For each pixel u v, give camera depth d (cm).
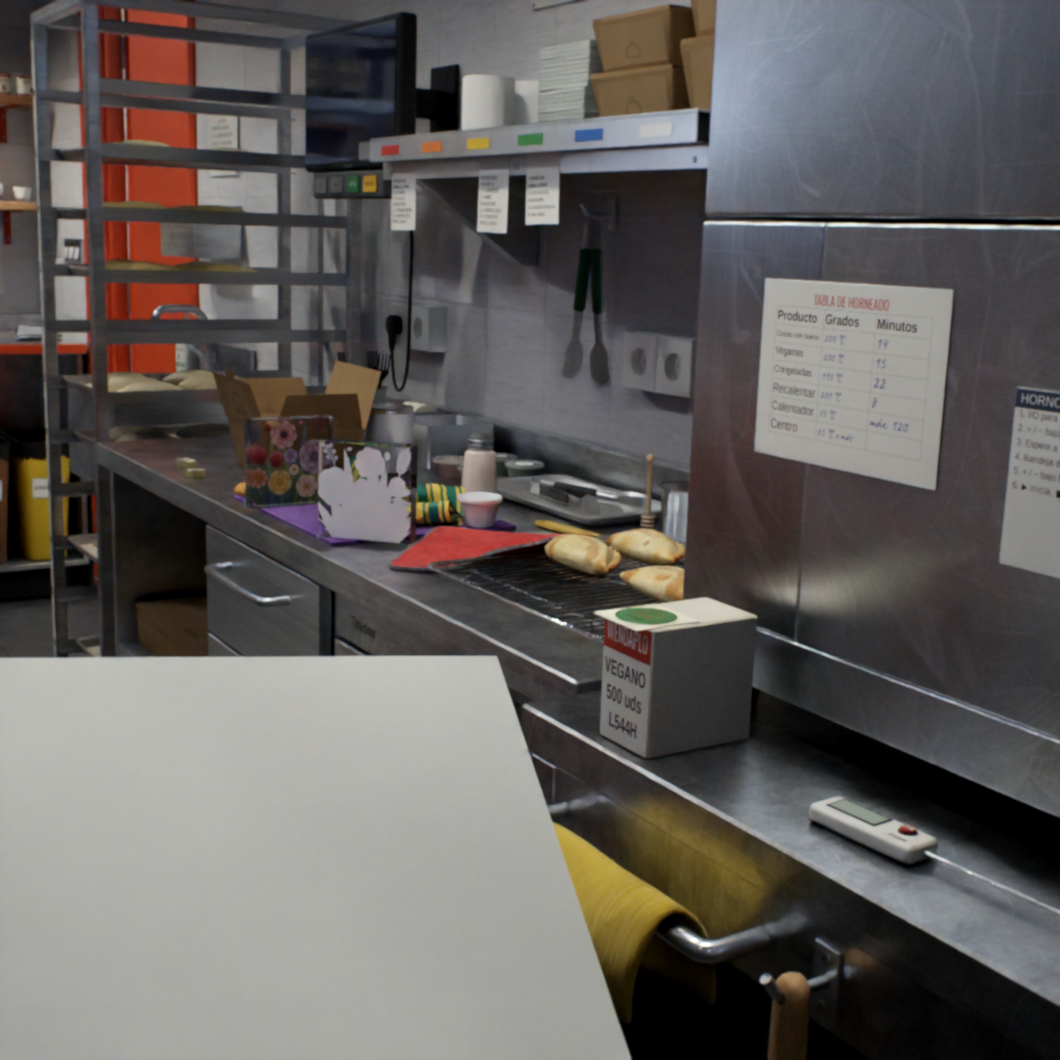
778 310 113.2
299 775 74.9
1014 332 94.2
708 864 103.2
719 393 120.5
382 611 163.6
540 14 234.1
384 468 181.1
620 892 102.0
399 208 220.3
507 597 149.7
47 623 467.5
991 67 94.0
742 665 114.2
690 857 104.9
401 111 236.8
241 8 267.9
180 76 476.5
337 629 179.0
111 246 477.7
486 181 197.5
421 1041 50.6
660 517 194.8
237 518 201.9
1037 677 94.8
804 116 109.2
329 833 67.8
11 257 522.2
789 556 114.7
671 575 149.1
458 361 267.0
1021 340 93.7
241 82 348.2
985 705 98.8
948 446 99.7
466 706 86.8
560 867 65.0
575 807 117.9
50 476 301.1
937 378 99.9
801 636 114.3
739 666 114.0
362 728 82.3
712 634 111.8
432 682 91.2
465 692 89.4
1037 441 93.1
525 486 226.2
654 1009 143.7
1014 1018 79.7
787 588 115.2
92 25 254.1
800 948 95.3
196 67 374.2
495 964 56.1
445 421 259.5
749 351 116.8
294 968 55.3
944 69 97.4
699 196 203.2
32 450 483.5
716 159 118.4
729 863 100.4
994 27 93.6
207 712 84.2
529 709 122.3
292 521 194.8
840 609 110.2
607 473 224.3
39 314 529.9
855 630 109.0
